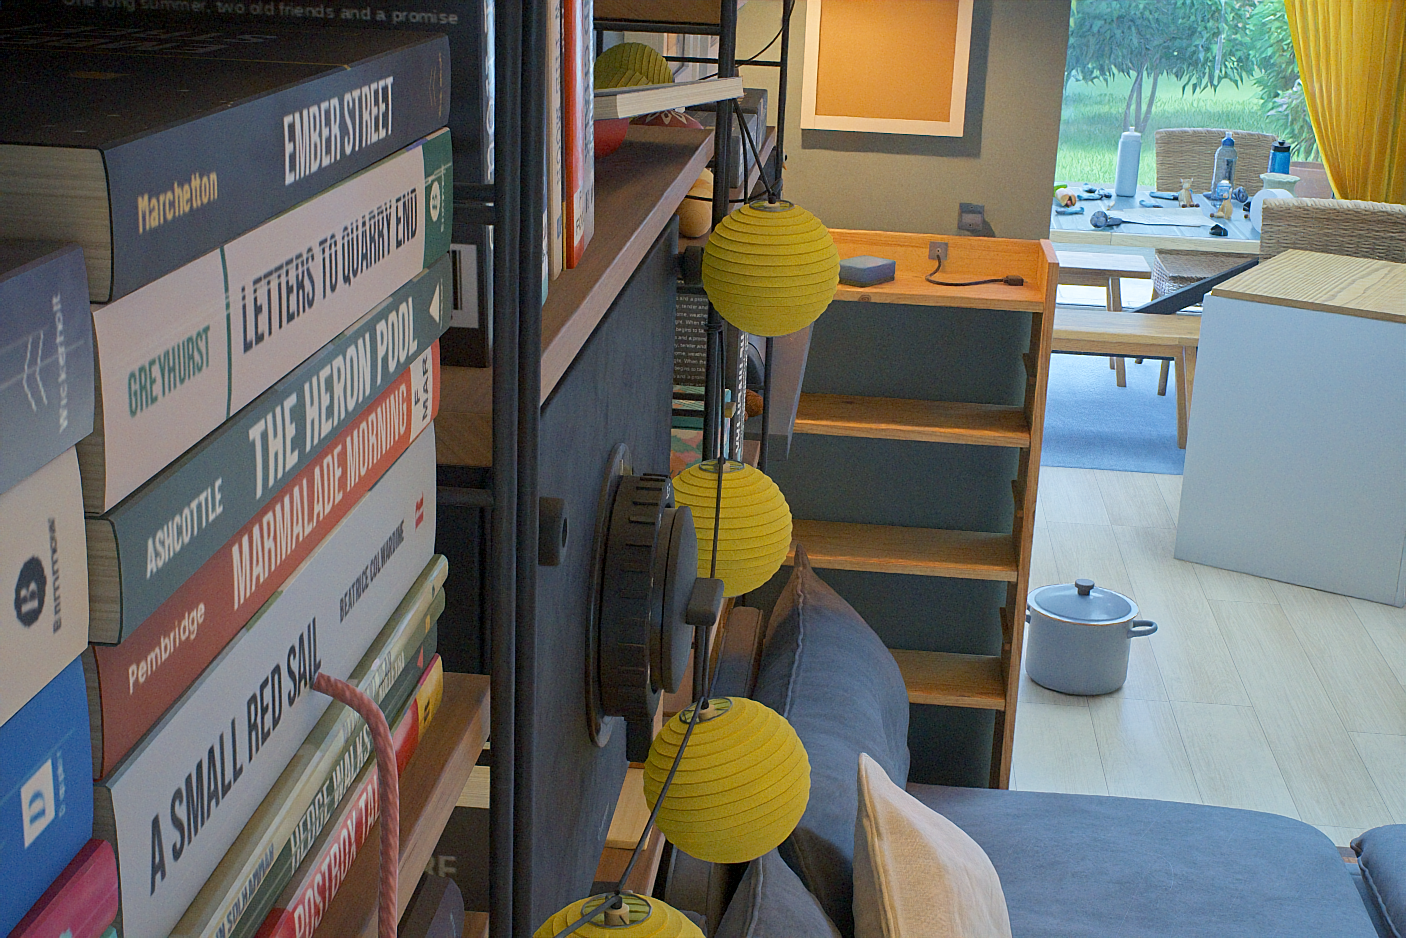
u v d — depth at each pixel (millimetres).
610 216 776
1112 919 2683
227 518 304
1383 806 3969
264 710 340
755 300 1005
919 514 3274
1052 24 3016
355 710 370
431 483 461
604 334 785
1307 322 5044
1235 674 4612
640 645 801
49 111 278
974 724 3379
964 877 2117
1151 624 4472
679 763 829
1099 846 2883
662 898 2926
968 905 2090
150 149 262
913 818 2138
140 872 285
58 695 254
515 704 527
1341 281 5314
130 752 283
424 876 501
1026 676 4548
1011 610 3151
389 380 400
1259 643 4810
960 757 3400
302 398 339
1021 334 3166
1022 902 2719
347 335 367
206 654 311
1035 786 3992
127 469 265
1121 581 5202
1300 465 5143
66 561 250
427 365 446
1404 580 5064
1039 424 2986
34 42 375
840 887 2247
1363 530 5094
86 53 359
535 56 474
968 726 3381
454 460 495
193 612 303
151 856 289
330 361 356
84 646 259
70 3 501
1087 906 2714
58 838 256
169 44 382
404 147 405
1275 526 5219
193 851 308
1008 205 3106
